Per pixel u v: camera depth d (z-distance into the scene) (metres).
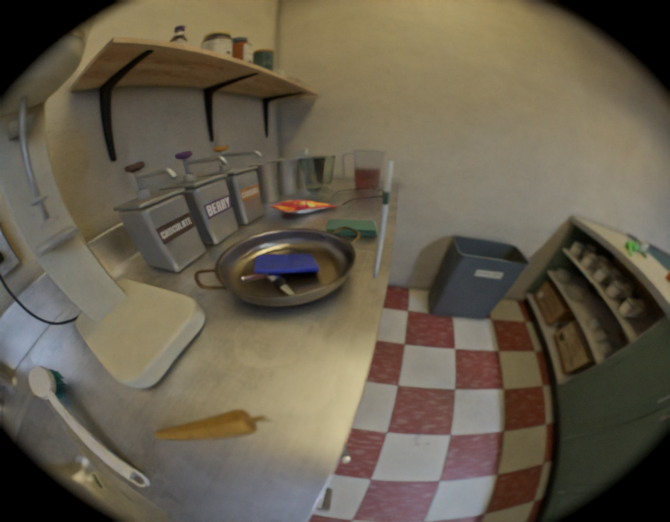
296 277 0.346
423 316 1.299
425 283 1.481
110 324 0.186
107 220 0.342
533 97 0.451
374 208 0.646
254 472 0.089
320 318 0.271
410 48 0.461
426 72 0.555
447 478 0.364
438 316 1.290
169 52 0.125
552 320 0.923
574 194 0.711
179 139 0.461
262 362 0.209
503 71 0.407
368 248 0.428
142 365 0.147
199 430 0.108
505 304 1.331
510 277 0.943
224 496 0.053
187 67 0.223
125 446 0.067
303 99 0.792
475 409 0.692
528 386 0.725
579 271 0.976
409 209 1.128
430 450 0.534
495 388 0.776
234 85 0.456
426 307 1.368
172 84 0.294
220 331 0.245
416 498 0.285
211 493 0.052
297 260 0.357
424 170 0.948
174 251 0.334
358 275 0.351
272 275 0.317
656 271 0.276
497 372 0.863
